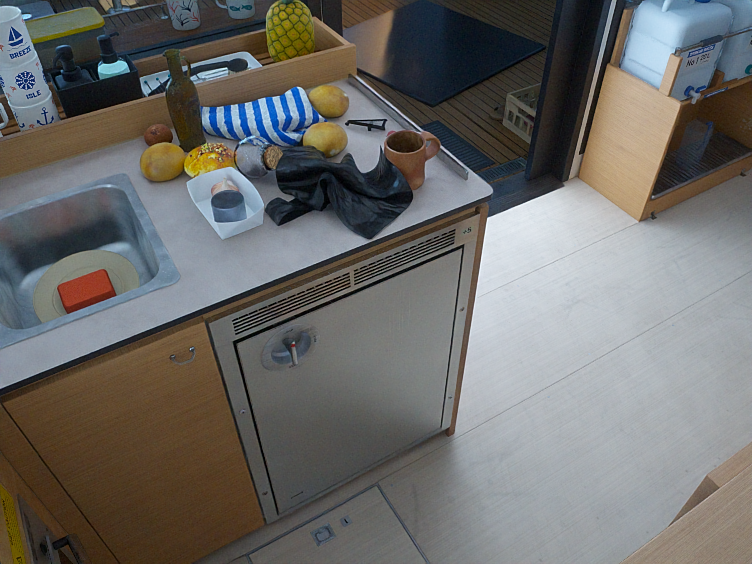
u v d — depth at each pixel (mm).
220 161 1246
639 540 1660
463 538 1669
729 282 2348
